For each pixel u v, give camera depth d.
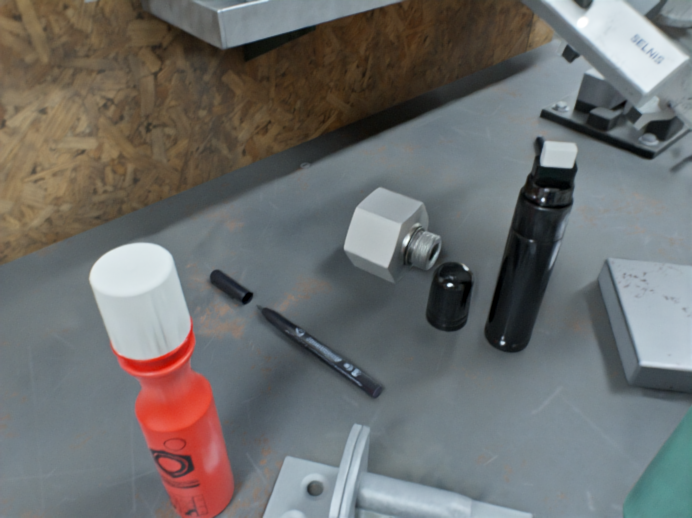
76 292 0.401
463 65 0.697
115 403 0.329
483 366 0.352
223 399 0.332
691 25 0.305
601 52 0.272
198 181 0.510
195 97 0.466
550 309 0.391
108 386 0.338
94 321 0.379
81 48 0.387
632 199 0.498
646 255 0.438
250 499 0.285
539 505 0.284
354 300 0.397
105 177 0.446
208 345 0.364
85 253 0.435
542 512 0.281
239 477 0.294
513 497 0.287
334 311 0.388
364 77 0.589
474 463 0.301
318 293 0.402
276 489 0.283
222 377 0.344
